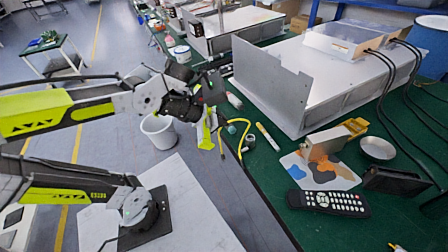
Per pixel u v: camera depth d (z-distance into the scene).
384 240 0.390
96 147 1.822
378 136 0.581
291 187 0.496
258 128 0.668
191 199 0.533
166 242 0.459
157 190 0.550
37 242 1.230
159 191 0.547
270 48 0.859
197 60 1.150
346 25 0.776
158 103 0.341
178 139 1.769
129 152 1.722
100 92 0.288
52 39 2.673
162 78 0.324
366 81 0.599
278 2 3.005
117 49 3.907
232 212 1.223
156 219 0.485
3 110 0.211
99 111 0.271
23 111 0.214
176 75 0.358
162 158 1.624
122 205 0.391
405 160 0.513
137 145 1.776
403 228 0.402
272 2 3.005
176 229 0.479
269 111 0.708
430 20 1.374
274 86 0.622
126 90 0.314
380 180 0.427
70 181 0.291
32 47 2.529
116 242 0.473
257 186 0.520
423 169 0.485
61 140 1.963
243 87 0.847
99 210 0.541
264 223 1.151
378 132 0.592
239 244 0.438
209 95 0.360
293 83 0.530
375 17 2.386
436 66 1.382
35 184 0.253
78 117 0.254
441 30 1.250
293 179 0.512
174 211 0.513
